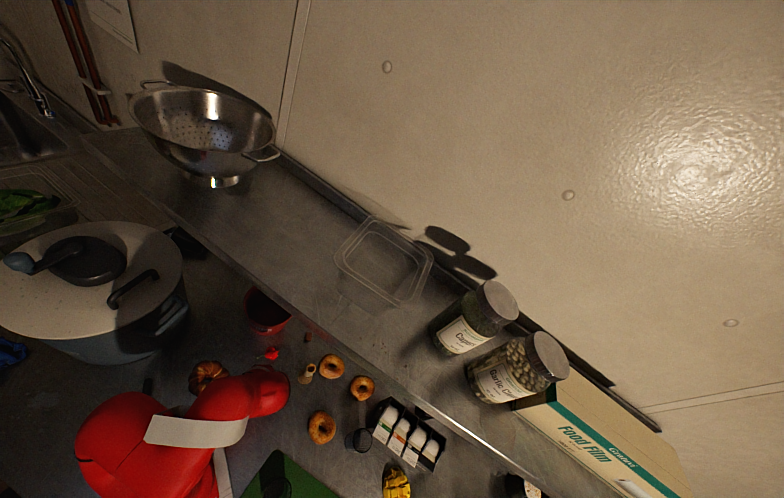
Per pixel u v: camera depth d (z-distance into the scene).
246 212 0.492
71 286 0.489
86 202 0.870
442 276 0.610
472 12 0.340
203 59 0.574
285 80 0.518
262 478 0.621
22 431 0.496
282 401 0.465
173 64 0.621
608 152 0.360
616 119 0.336
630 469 0.399
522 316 0.595
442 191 0.512
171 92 0.449
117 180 0.982
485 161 0.445
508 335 0.607
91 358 0.566
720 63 0.267
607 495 0.435
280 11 0.444
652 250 0.403
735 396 0.470
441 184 0.505
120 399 0.301
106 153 0.430
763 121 0.275
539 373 0.360
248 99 0.585
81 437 0.271
